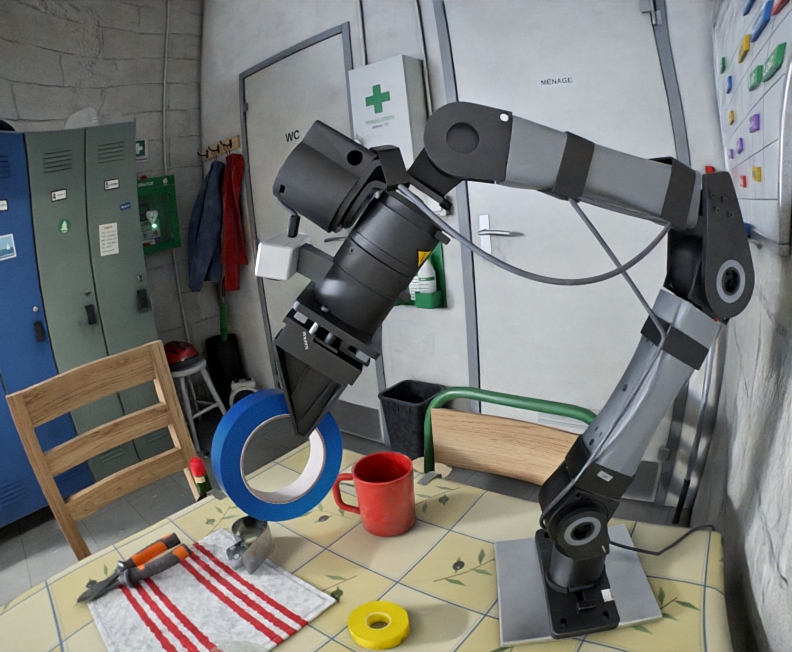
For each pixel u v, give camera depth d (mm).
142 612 410
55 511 655
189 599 448
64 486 1611
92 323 1752
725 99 797
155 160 2410
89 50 1857
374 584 496
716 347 1261
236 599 460
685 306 331
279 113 2174
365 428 2369
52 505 652
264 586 488
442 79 1614
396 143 1659
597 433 395
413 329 2018
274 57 2088
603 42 1203
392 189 326
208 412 2879
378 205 339
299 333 337
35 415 660
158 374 908
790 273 395
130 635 373
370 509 575
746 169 629
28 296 1474
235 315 2840
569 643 355
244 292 2715
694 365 340
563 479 421
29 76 1658
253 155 2370
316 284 367
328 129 325
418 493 685
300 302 327
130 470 839
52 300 1584
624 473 371
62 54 1754
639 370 369
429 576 503
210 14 2350
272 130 2234
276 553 560
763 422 476
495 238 1679
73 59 1800
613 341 1501
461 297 1833
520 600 427
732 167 846
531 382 1739
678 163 299
